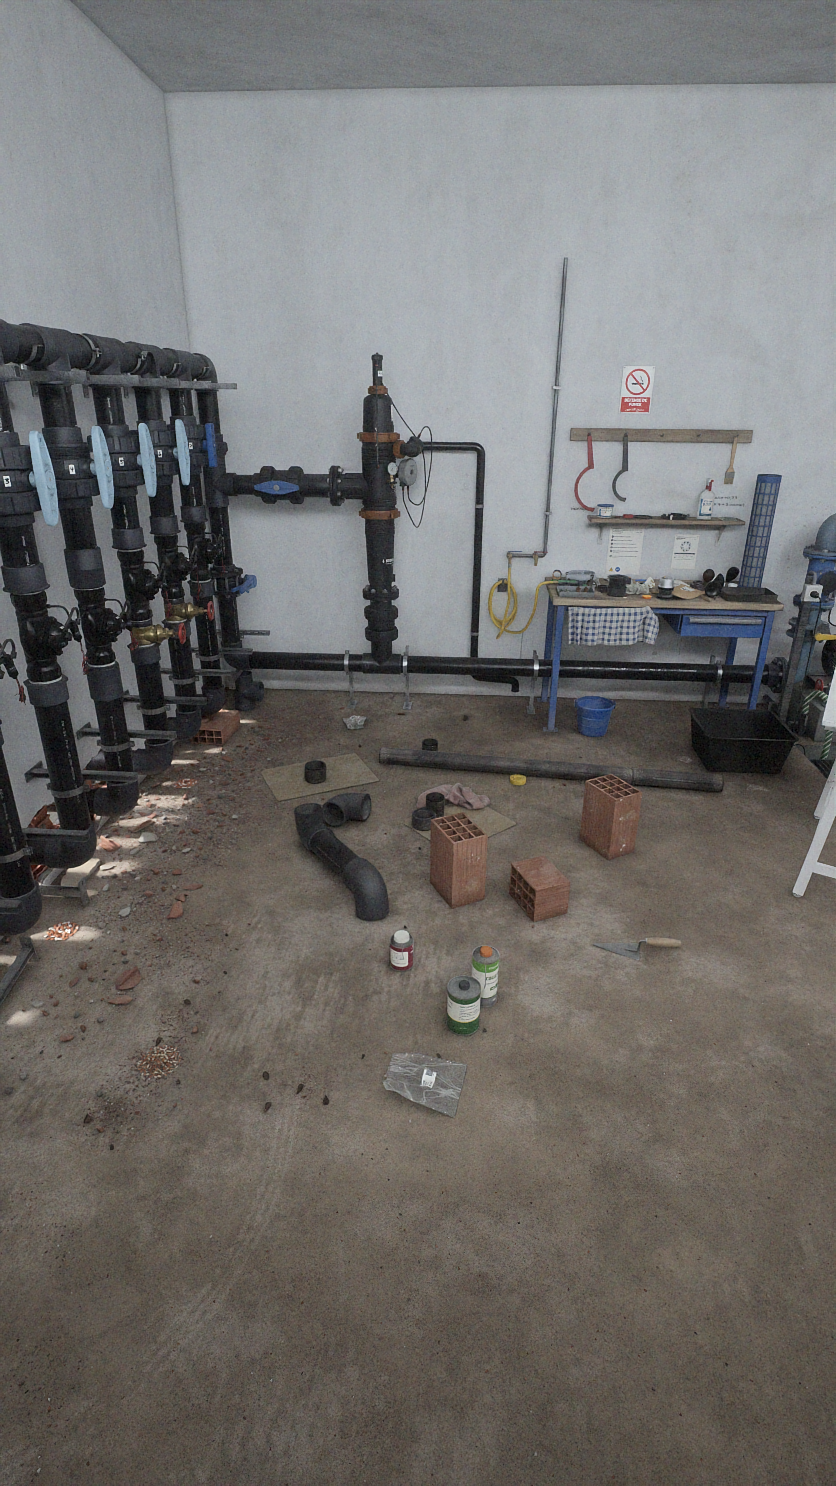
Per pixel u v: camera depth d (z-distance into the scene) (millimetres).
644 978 2622
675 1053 2319
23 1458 1412
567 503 4617
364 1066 2266
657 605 4216
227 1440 1441
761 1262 1751
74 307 3132
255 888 3090
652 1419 1476
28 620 2527
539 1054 2312
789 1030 2407
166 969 2645
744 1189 1916
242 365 4422
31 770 2930
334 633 5053
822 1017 2459
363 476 4225
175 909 2923
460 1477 1394
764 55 3435
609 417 4406
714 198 3944
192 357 3773
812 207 3931
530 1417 1478
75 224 3114
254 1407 1490
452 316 4248
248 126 3950
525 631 4961
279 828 3526
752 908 2992
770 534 4328
